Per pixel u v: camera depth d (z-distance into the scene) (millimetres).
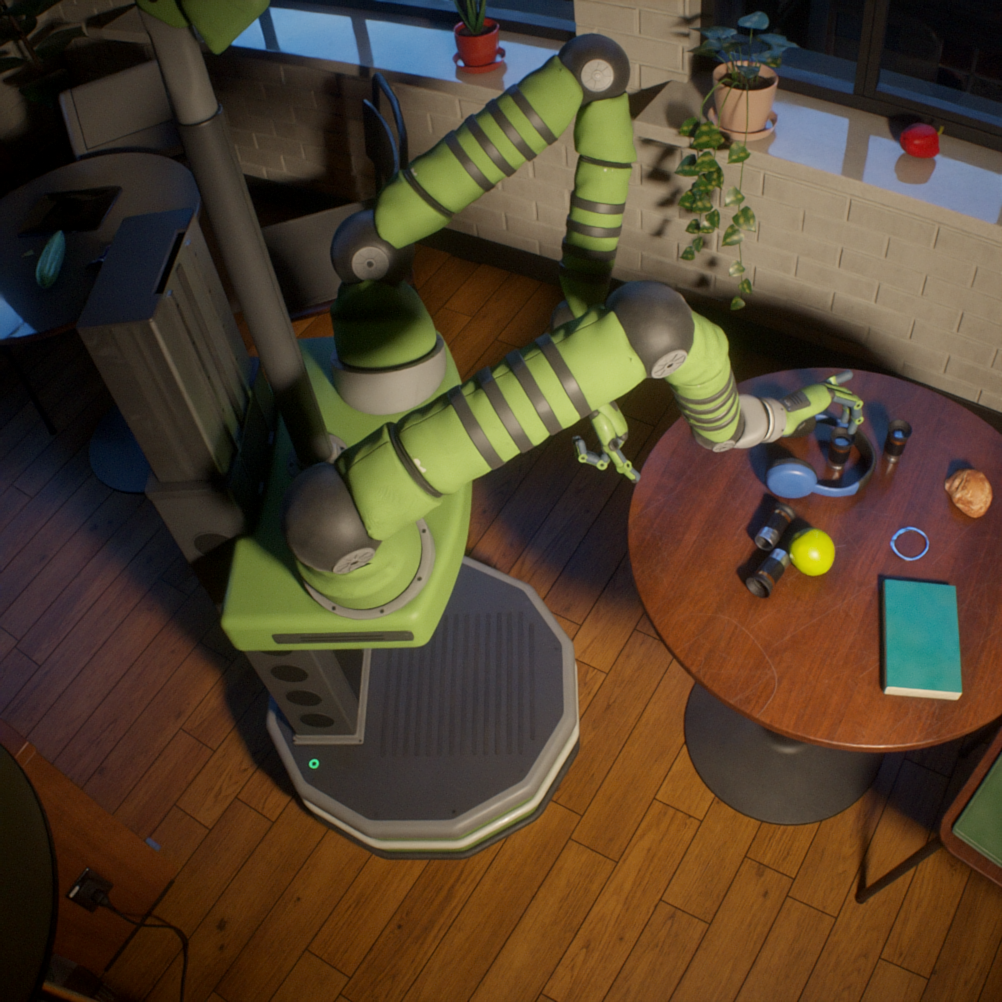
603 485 2504
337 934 1864
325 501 1030
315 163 3200
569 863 1914
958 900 1751
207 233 2816
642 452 2557
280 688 1688
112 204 2255
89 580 2485
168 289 1074
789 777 1949
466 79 2321
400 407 1416
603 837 1941
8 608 2454
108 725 2211
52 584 2489
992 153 1956
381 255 1323
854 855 1846
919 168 1934
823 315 2514
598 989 1746
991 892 1749
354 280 1348
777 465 1476
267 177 3399
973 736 1965
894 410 1604
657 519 1518
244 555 1288
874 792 1923
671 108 2148
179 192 2255
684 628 1395
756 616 1393
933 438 1558
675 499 1538
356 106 2880
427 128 2799
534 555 2394
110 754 2162
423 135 2828
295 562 1156
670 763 2025
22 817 674
